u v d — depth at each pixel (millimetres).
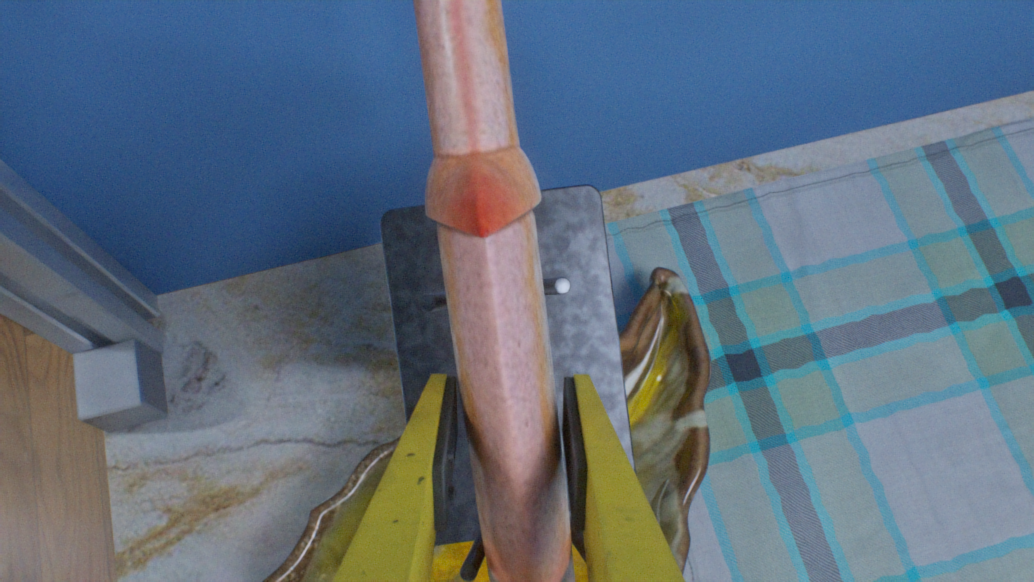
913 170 530
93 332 437
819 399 471
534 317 140
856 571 436
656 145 479
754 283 497
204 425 457
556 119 421
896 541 443
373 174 423
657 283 450
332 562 402
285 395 464
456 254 136
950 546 442
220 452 452
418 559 110
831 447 461
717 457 457
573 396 150
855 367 478
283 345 475
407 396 294
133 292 444
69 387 1242
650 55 390
